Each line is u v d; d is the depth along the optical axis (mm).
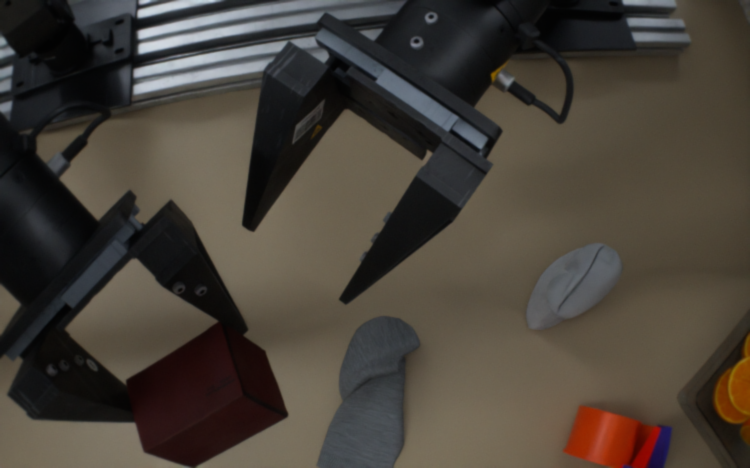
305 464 592
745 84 690
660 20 664
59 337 292
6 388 607
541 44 266
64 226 244
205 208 653
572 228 645
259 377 318
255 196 292
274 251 642
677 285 630
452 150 246
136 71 649
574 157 664
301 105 254
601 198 653
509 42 266
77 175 664
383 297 630
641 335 618
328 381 612
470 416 602
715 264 634
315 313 627
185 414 290
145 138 673
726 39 706
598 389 606
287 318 626
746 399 537
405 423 601
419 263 638
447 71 254
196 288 273
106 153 670
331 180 659
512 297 629
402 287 632
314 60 253
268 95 258
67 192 257
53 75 634
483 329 622
